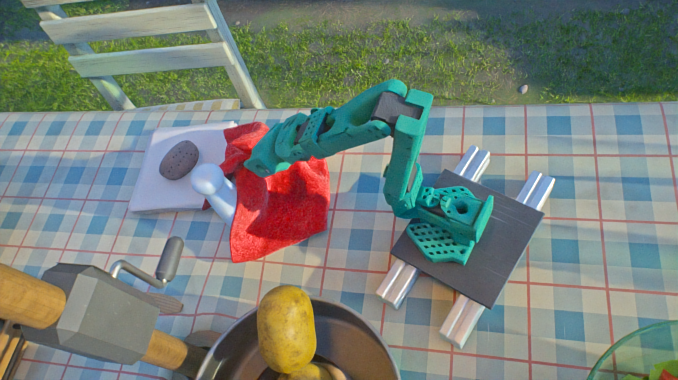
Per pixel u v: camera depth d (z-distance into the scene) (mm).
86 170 922
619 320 608
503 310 642
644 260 634
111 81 1346
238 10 2214
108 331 479
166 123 932
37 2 1118
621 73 1628
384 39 1935
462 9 1918
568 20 1780
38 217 895
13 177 956
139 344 522
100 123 971
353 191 775
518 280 656
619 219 665
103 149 936
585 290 632
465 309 626
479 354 624
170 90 2065
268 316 556
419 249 661
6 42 2486
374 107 520
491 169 739
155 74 2113
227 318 722
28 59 2378
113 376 719
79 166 930
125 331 501
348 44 1965
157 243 811
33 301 413
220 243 785
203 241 794
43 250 857
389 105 481
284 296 566
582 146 723
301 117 622
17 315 408
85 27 1156
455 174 707
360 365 649
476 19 1878
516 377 603
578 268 647
